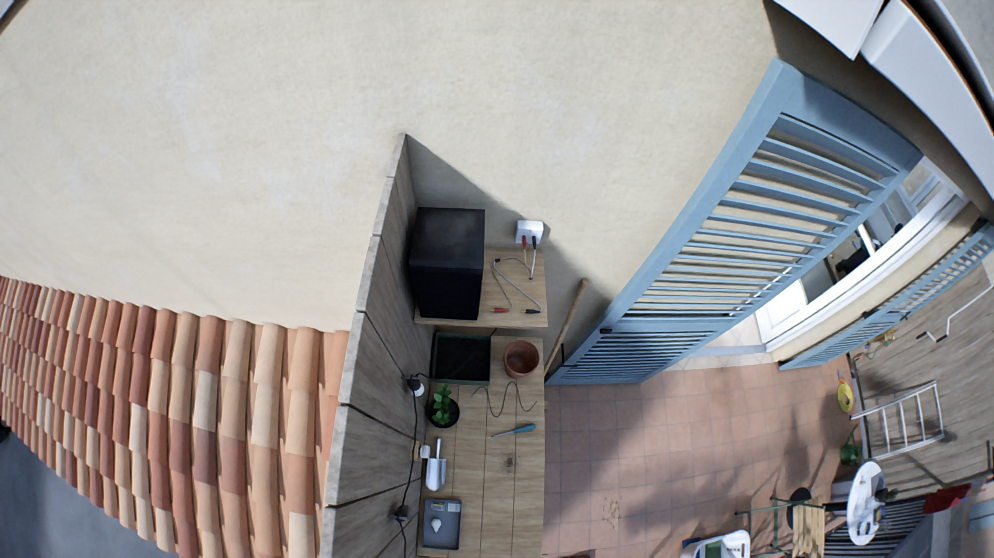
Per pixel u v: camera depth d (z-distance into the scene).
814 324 1.744
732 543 1.459
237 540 1.431
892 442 1.284
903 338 1.417
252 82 0.574
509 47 0.522
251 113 0.642
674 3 0.397
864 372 1.847
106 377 1.677
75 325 1.792
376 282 0.548
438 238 0.751
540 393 1.387
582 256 1.059
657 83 0.538
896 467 1.138
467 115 0.656
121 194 0.852
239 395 1.688
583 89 0.578
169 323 1.807
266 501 1.508
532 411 1.349
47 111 0.491
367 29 0.498
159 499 1.467
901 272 0.999
